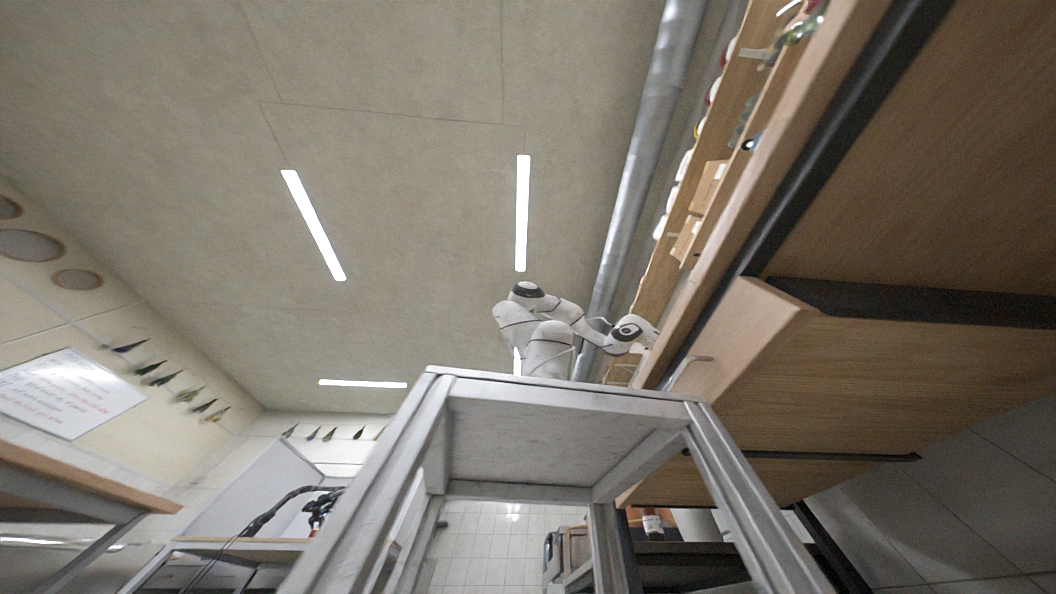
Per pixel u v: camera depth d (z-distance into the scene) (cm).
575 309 100.7
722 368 39.2
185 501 337.5
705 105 177.4
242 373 400.0
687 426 37.7
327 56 178.1
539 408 34.1
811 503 88.1
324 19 167.2
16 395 237.9
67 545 185.0
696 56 179.0
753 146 68.7
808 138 29.9
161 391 331.1
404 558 46.6
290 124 202.1
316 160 217.8
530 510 358.9
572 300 313.1
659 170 223.8
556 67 182.2
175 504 122.4
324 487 230.7
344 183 229.2
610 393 38.0
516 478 59.8
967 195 34.3
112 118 199.2
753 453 53.6
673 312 50.5
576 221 251.8
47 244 245.2
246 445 407.0
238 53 177.0
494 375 36.4
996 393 40.7
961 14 24.1
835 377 37.9
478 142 210.2
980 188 33.8
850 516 77.3
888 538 68.9
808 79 27.4
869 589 67.9
